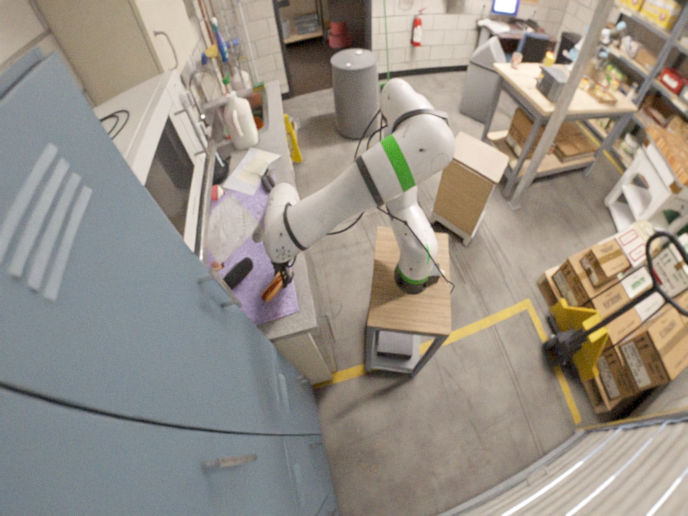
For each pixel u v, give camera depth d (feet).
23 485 0.302
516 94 6.053
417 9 9.277
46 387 0.440
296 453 2.698
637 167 5.853
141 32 1.933
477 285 6.372
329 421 5.141
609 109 5.407
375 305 3.463
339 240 7.265
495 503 3.729
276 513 1.647
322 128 9.785
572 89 4.430
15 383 0.360
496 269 6.542
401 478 4.510
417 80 11.401
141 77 2.243
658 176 5.044
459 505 4.087
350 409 5.239
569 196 7.636
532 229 7.072
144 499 0.636
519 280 6.337
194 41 3.273
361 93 7.918
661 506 1.436
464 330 5.860
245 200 4.069
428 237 2.921
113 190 0.860
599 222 7.055
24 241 0.448
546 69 5.114
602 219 7.104
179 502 0.792
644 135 7.885
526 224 7.170
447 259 3.716
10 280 0.397
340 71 7.532
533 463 4.298
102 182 0.797
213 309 1.653
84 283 0.652
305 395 4.213
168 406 0.941
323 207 2.065
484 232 7.117
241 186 4.229
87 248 0.688
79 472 0.453
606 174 8.139
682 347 2.999
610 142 8.554
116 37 1.855
